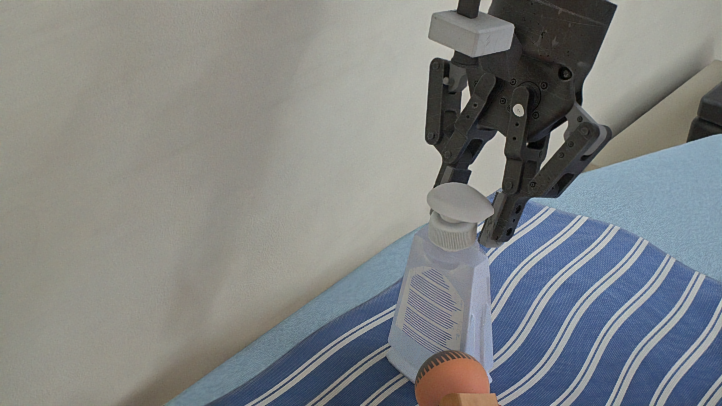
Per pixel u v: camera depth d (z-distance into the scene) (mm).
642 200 934
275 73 757
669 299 817
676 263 856
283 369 734
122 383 765
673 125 1358
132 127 665
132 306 738
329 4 775
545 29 598
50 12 578
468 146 678
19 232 626
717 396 728
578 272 841
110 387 756
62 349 699
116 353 745
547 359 754
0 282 630
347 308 794
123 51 632
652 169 979
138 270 727
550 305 805
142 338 762
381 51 856
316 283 926
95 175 656
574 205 923
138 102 660
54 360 697
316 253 905
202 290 796
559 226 894
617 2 1203
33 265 646
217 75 708
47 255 652
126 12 621
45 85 596
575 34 601
